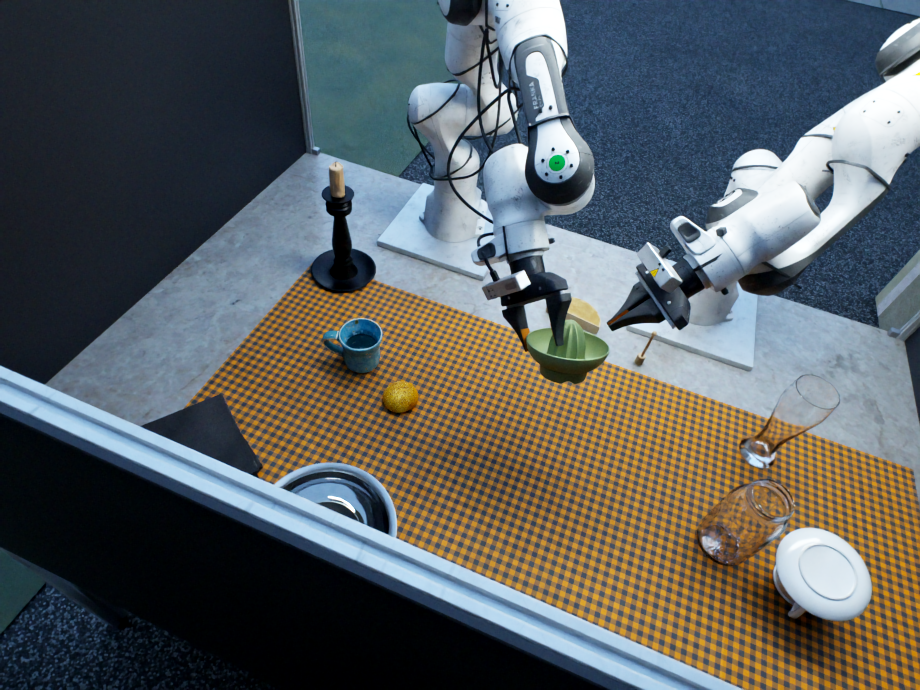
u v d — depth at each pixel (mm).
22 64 901
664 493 1121
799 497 1143
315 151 1756
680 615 974
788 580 931
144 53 1104
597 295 1473
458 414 1196
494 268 1504
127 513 381
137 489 325
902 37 896
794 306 1516
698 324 1410
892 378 1379
